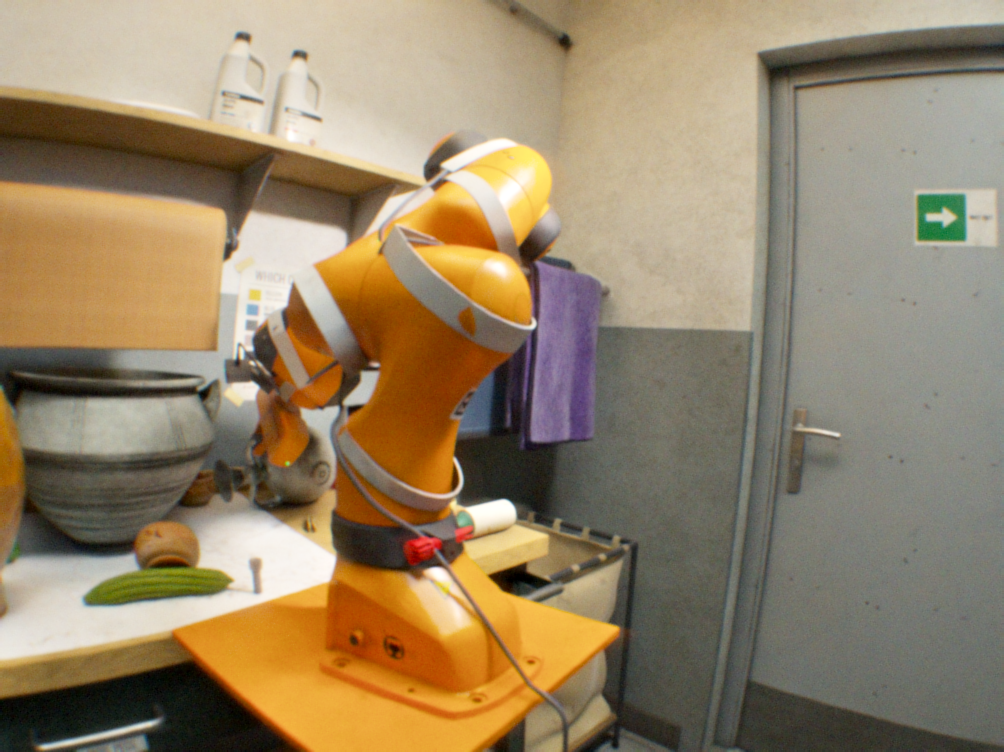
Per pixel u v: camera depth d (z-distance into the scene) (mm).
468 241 546
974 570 1169
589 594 1356
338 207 1210
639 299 1614
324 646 486
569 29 1755
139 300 650
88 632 436
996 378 1145
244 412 1084
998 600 1128
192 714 511
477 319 424
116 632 454
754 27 1358
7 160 621
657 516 1589
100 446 553
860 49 1252
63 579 526
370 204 1191
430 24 1324
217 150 864
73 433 534
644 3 1568
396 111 1293
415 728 384
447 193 542
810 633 1423
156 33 794
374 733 370
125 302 634
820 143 1383
